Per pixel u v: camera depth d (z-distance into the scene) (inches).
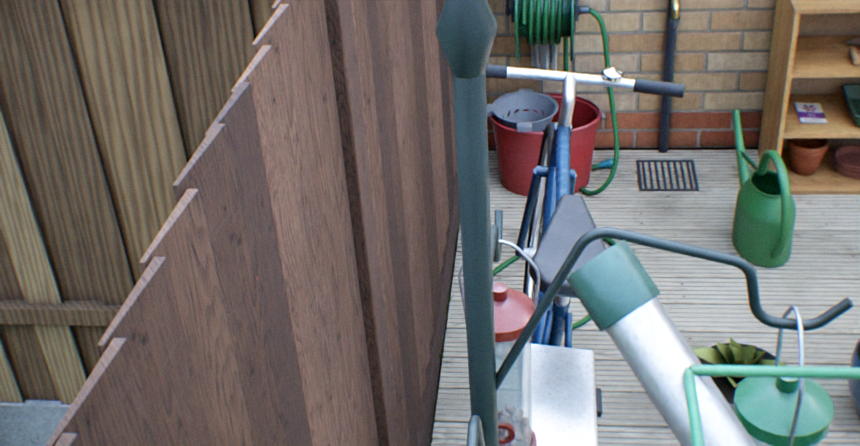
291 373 52.98
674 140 152.53
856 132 136.16
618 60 146.59
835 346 117.26
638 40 144.69
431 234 111.88
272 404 49.22
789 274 128.09
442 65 122.76
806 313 122.06
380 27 80.29
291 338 52.59
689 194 143.44
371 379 75.30
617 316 14.94
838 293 124.62
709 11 141.57
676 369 14.79
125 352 32.23
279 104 50.13
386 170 82.97
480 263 29.97
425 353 108.59
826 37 139.79
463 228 29.53
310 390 57.70
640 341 14.89
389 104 84.34
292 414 53.59
